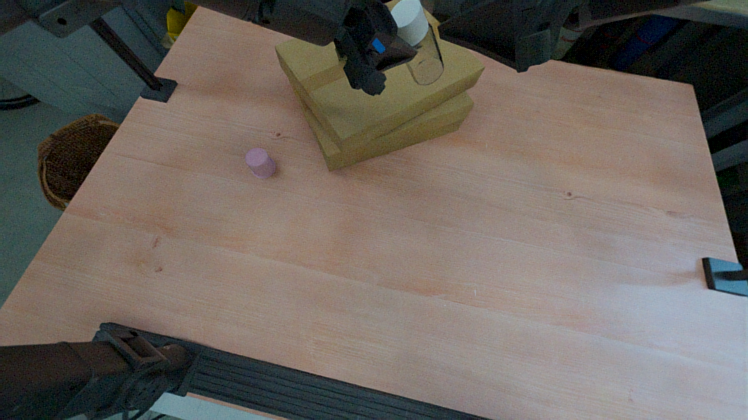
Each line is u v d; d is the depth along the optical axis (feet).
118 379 0.885
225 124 1.930
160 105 1.976
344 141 1.343
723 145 3.853
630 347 1.482
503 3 0.602
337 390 1.337
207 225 1.670
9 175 4.460
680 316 1.543
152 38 3.121
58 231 1.638
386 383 1.399
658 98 2.096
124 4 0.394
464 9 0.809
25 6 0.333
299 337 1.465
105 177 1.768
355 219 1.704
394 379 1.406
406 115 1.494
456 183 1.806
